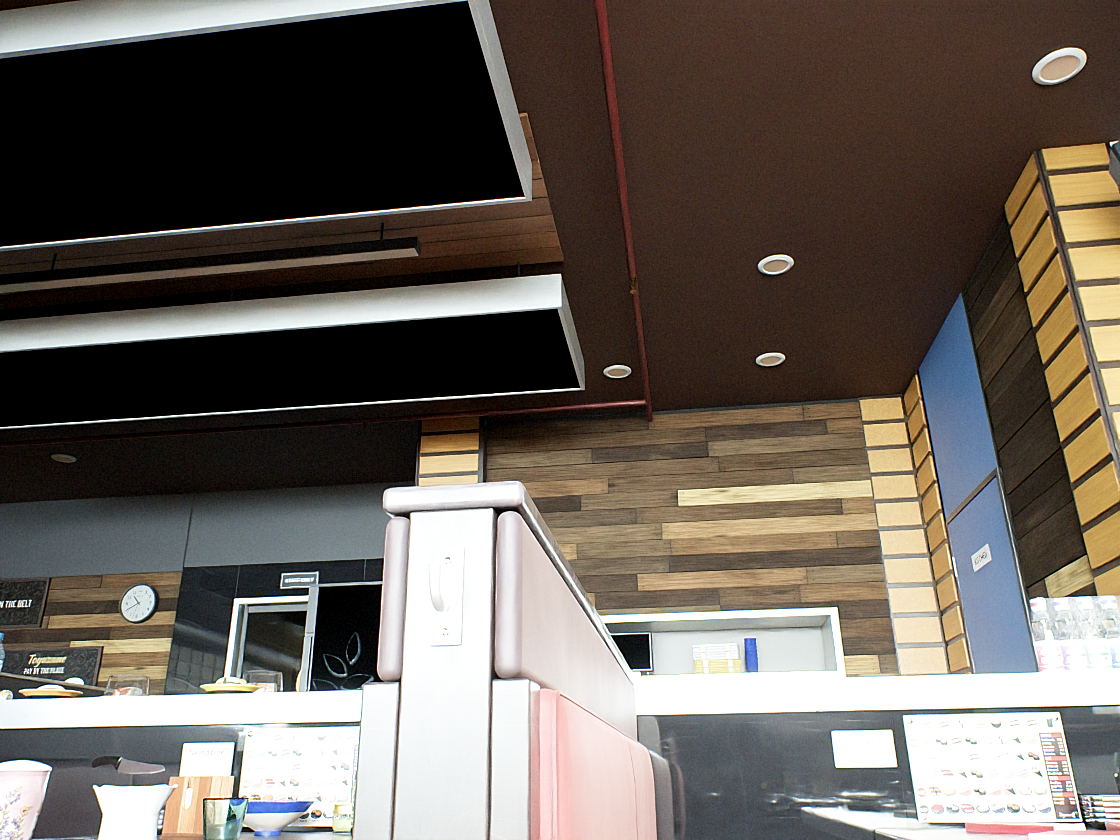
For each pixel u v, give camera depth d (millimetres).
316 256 3602
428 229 3694
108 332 4009
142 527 6983
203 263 3664
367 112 2650
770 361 4919
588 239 3805
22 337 4066
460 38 2390
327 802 2089
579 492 5448
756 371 5060
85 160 2838
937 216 3678
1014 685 1970
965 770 1930
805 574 5076
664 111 3081
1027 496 3621
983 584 4192
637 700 2069
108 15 2406
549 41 2783
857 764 1964
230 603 6644
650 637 5246
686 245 3856
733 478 5348
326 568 6642
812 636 5317
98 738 2233
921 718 1980
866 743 1977
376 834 628
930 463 4873
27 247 3281
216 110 2634
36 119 2661
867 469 5252
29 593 6887
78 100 2589
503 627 672
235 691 2252
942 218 3692
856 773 1966
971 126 3171
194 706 2209
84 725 2230
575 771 697
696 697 2053
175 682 6475
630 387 5246
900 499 5148
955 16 2710
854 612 4958
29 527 7124
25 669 6657
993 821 1801
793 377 5142
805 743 2003
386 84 2544
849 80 2954
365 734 655
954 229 3767
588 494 5436
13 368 4241
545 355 4178
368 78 2522
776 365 4990
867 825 1925
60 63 2456
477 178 2946
